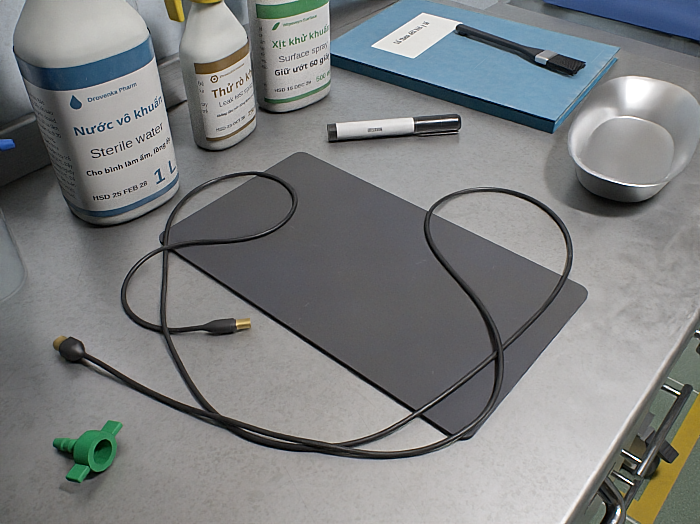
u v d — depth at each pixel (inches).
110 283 20.51
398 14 34.74
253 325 19.23
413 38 32.52
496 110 27.97
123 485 15.47
